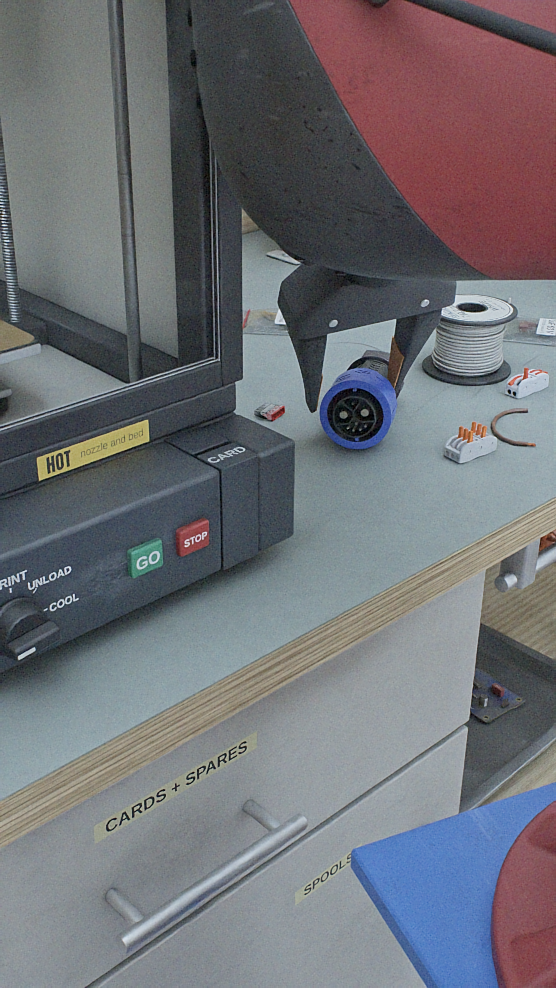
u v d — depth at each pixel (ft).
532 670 3.605
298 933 2.424
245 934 2.277
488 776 3.201
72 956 1.919
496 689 3.493
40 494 1.845
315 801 2.279
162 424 2.020
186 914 2.108
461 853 1.609
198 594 2.029
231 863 1.970
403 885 1.557
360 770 2.357
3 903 1.754
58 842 1.791
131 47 1.999
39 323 2.407
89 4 2.050
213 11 1.170
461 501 2.344
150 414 1.992
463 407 2.769
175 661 1.853
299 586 2.054
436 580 2.159
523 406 2.777
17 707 1.747
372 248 1.217
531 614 3.935
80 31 2.096
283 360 3.038
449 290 2.276
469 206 1.135
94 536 1.783
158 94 1.985
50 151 2.302
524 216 1.132
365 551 2.164
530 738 3.345
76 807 1.790
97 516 1.783
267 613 1.977
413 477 2.438
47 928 1.848
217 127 1.229
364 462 2.500
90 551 1.788
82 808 1.801
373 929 2.663
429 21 1.058
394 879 1.566
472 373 2.905
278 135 1.153
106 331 2.337
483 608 3.966
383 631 2.226
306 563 2.125
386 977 2.807
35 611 1.701
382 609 2.066
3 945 1.789
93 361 2.321
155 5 1.915
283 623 1.951
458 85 1.068
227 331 2.003
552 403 2.794
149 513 1.848
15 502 1.821
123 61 1.863
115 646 1.889
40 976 1.879
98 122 2.146
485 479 2.432
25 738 1.683
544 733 3.262
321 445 2.575
